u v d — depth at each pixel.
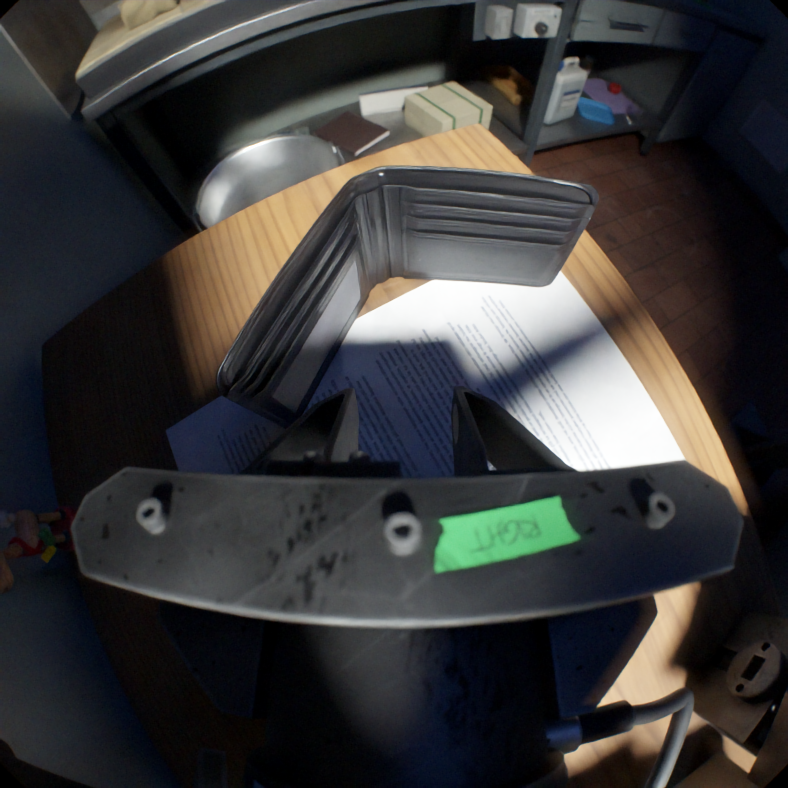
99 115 0.426
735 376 1.072
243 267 0.248
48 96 0.315
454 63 1.166
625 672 0.159
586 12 0.581
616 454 0.197
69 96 0.376
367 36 0.985
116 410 0.223
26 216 0.266
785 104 0.788
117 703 0.163
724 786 0.085
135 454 0.213
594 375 0.211
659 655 0.159
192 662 0.054
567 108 1.080
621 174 1.363
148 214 0.678
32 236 0.275
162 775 0.146
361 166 0.270
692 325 1.138
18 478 0.187
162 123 0.898
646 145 1.339
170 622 0.060
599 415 0.204
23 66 0.239
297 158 0.600
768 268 1.203
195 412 0.218
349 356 0.223
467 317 0.226
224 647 0.058
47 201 0.311
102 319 0.247
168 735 0.156
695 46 0.713
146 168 0.606
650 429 0.199
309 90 1.125
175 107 0.919
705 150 1.411
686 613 0.165
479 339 0.221
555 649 0.056
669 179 1.359
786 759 0.055
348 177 0.267
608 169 1.372
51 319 0.288
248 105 1.067
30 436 0.216
